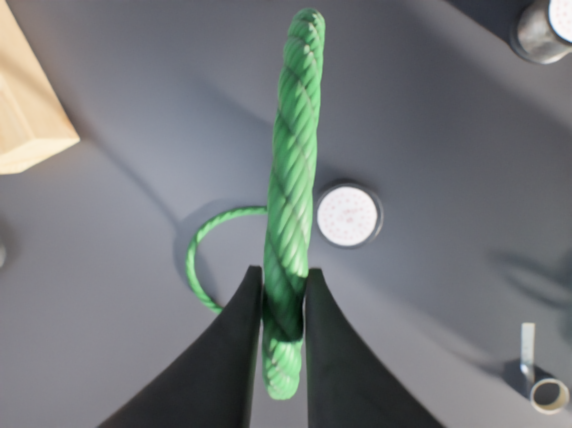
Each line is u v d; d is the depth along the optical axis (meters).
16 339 0.595
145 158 0.556
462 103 0.527
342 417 0.066
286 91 0.101
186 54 0.538
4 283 0.587
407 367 0.569
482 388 0.567
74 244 0.575
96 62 0.546
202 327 0.578
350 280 0.560
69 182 0.566
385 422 0.065
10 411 0.608
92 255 0.575
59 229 0.574
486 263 0.548
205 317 0.577
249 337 0.084
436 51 0.522
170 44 0.538
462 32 0.518
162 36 0.538
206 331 0.084
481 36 0.517
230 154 0.550
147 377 0.591
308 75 0.103
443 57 0.522
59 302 0.586
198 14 0.532
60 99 0.554
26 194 0.571
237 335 0.083
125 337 0.586
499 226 0.541
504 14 0.513
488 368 0.563
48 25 0.544
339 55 0.528
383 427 0.064
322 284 0.101
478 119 0.528
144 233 0.568
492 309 0.554
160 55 0.540
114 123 0.553
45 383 0.600
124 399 0.597
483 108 0.526
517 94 0.522
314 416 0.071
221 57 0.536
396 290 0.558
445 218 0.544
